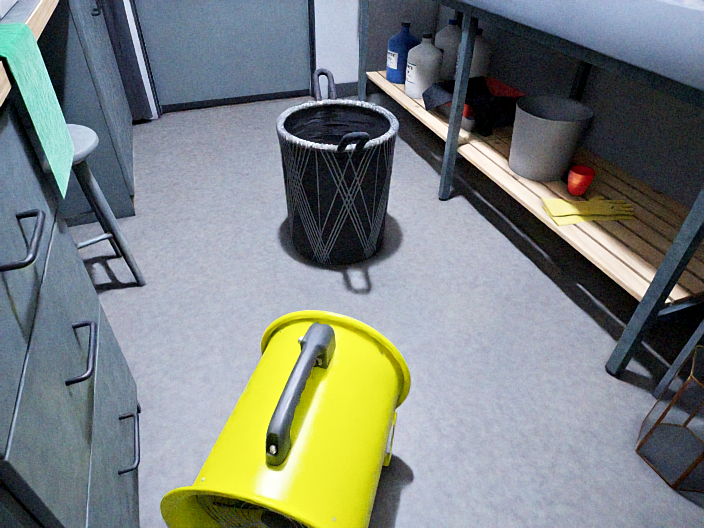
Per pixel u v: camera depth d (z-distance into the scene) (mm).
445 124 2150
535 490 1102
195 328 1488
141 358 1392
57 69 1578
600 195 1666
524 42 2326
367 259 1769
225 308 1558
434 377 1350
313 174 1504
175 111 2879
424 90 2355
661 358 1413
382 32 2939
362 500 784
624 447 1188
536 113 1805
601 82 1957
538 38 1361
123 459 915
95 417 799
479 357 1409
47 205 791
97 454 768
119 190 1893
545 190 1689
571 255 1801
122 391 1024
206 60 2757
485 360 1400
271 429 718
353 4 2782
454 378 1348
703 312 1568
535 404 1284
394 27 2946
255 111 2888
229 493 672
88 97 1659
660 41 994
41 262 704
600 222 1533
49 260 741
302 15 2791
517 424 1236
